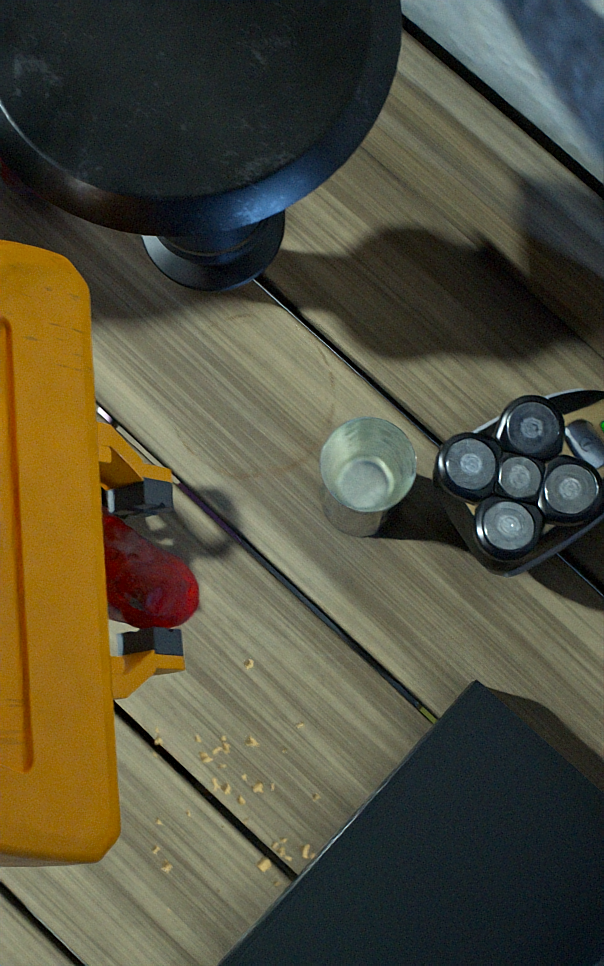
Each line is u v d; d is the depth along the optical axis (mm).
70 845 508
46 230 897
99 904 857
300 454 876
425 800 825
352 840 825
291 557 870
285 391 880
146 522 876
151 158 574
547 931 815
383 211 886
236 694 864
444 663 860
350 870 824
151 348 886
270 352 882
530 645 858
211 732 863
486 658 858
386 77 579
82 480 536
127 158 574
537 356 873
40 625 513
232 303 886
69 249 895
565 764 823
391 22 579
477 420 871
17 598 510
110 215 579
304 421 877
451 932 818
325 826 854
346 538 869
